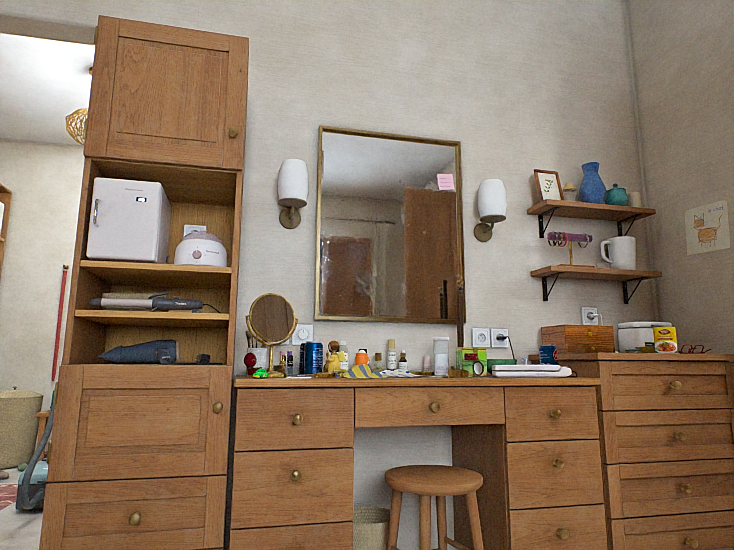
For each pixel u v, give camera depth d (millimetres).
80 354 1558
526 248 2345
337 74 2268
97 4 2063
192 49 1692
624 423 1807
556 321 2316
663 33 2496
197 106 1658
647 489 1791
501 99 2457
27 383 4284
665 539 1773
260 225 2065
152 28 1665
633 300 2437
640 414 1829
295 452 1507
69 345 1464
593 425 1759
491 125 2417
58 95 3821
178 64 1667
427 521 1502
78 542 1367
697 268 2246
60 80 3616
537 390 1731
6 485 3295
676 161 2383
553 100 2530
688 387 1906
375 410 1586
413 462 2046
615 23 2719
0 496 3024
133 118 1601
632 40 2698
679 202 2356
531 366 1806
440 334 2170
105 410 1439
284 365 1904
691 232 2284
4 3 1976
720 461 1875
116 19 1641
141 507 1423
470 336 2202
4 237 4405
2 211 4353
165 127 1621
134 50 1640
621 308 2413
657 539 1766
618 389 1833
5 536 2350
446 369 1945
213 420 1501
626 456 1786
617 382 1837
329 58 2273
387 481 1605
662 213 2449
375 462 2010
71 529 1374
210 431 1494
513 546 1616
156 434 1460
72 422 1412
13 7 1981
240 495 1451
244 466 1467
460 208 2263
